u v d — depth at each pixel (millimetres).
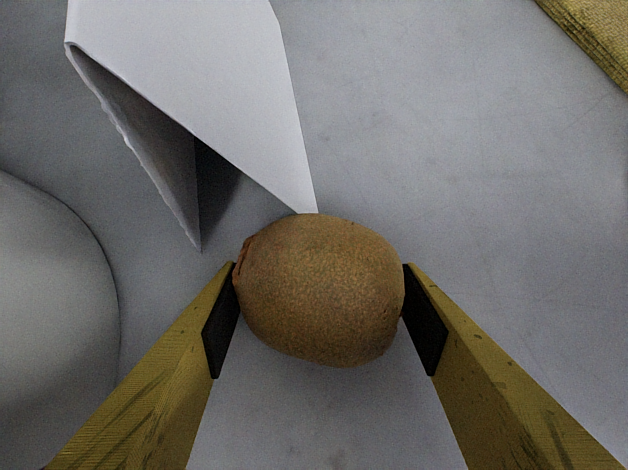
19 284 75
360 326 69
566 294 107
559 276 109
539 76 138
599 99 133
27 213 91
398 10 155
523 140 128
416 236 116
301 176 109
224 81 64
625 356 100
